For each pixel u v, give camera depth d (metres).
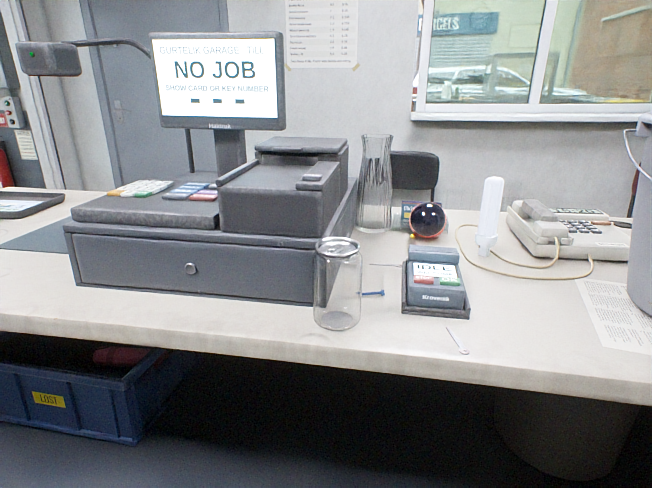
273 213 0.595
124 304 0.637
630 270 0.636
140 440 0.924
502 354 0.522
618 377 0.485
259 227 0.606
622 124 2.364
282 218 0.595
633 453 0.898
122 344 1.208
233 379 1.104
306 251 0.594
